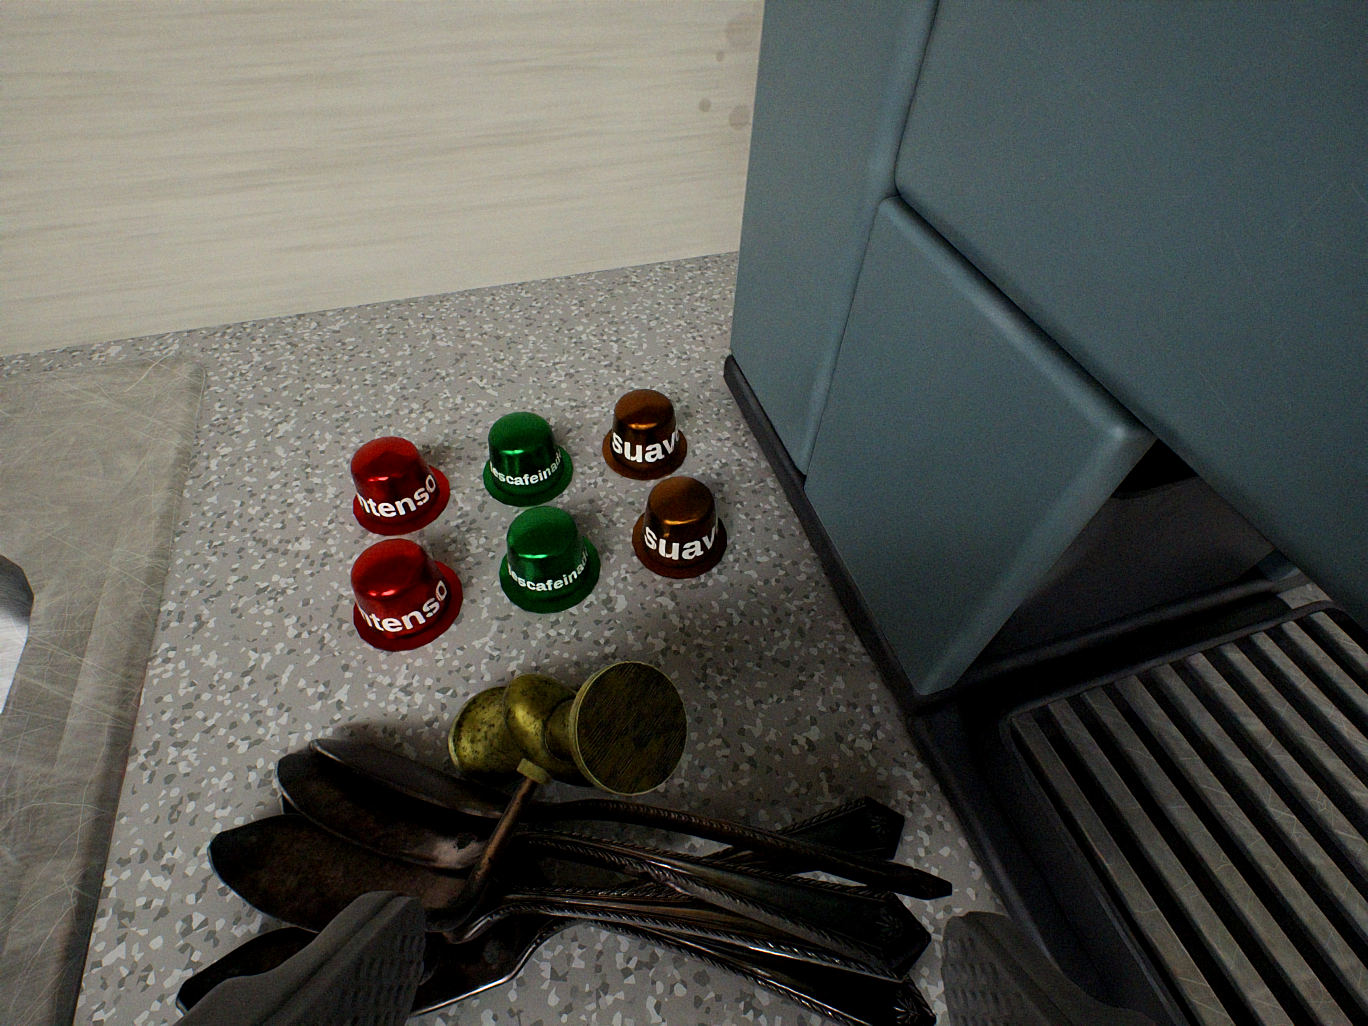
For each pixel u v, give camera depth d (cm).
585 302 34.8
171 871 17.7
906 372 16.2
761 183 21.8
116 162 28.1
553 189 34.7
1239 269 8.6
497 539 24.9
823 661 22.2
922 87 13.6
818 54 16.9
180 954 16.5
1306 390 8.2
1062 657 20.8
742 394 28.2
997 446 13.7
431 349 32.0
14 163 27.1
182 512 25.2
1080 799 16.4
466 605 23.1
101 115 26.8
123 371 29.6
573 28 29.6
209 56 26.5
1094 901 15.2
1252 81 8.0
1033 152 11.3
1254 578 22.5
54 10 24.2
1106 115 9.9
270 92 28.0
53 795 18.5
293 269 33.6
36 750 19.3
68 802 18.3
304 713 20.5
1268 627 19.8
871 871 15.2
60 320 32.0
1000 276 12.7
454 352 31.9
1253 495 9.1
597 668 21.8
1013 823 17.7
